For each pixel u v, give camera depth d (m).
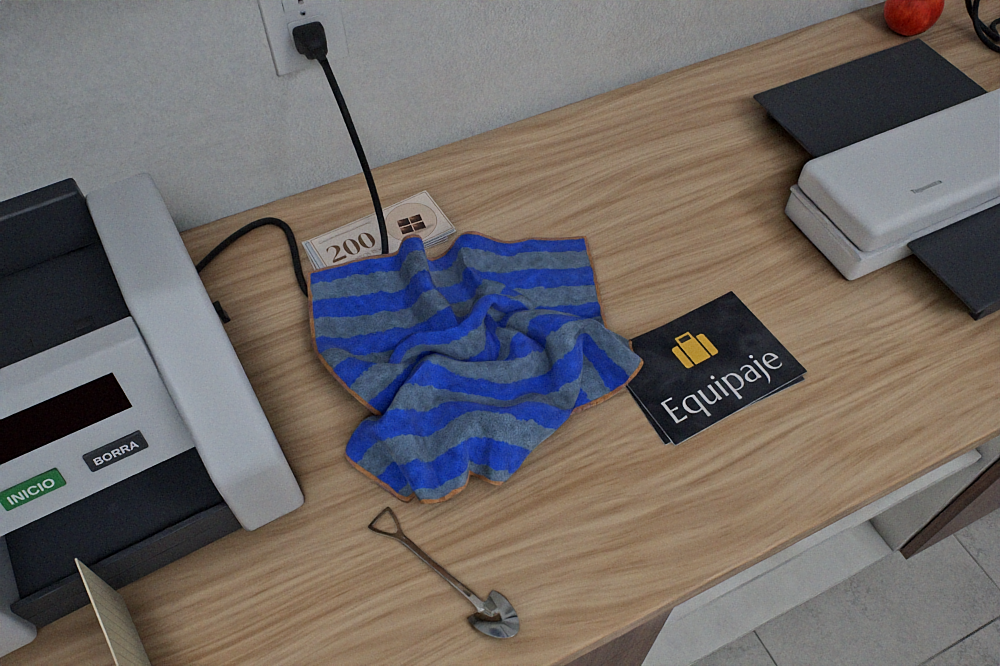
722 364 0.771
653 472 0.710
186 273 0.592
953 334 0.795
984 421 0.740
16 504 0.579
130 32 0.704
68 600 0.618
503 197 0.900
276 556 0.666
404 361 0.763
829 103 0.938
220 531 0.660
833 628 1.466
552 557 0.667
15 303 0.632
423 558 0.662
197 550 0.669
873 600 1.495
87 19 0.680
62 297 0.636
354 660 0.620
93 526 0.649
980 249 0.808
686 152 0.941
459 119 0.950
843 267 0.823
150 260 0.598
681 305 0.815
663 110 0.983
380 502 0.694
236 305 0.813
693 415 0.739
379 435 0.683
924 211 0.784
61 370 0.557
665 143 0.950
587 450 0.722
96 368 0.567
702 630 1.349
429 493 0.674
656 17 0.969
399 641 0.628
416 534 0.678
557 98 0.996
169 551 0.642
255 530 0.679
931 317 0.807
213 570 0.660
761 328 0.795
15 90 0.697
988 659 1.436
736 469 0.712
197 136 0.811
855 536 1.442
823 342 0.789
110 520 0.652
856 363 0.776
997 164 0.817
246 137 0.837
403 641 0.628
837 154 0.824
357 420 0.739
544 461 0.716
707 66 1.032
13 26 0.658
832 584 1.393
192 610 0.641
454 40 0.864
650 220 0.880
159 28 0.713
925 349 0.785
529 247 0.848
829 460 0.717
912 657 1.438
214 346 0.594
